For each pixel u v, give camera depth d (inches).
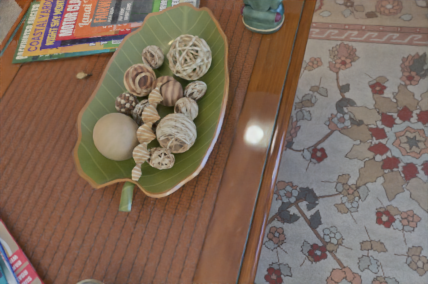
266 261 42.63
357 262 40.75
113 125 25.52
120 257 25.58
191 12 32.23
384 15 55.20
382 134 46.88
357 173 45.23
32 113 33.24
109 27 34.93
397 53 51.82
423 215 41.65
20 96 34.48
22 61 35.89
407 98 48.45
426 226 41.08
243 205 25.42
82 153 27.62
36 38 36.78
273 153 26.50
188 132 25.44
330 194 44.70
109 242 26.24
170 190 24.44
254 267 23.35
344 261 41.04
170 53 28.61
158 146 28.07
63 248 26.72
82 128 28.56
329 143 47.71
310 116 50.02
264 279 41.79
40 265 26.48
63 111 32.65
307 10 31.95
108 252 25.92
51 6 38.40
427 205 42.04
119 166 27.77
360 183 44.61
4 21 58.47
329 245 42.09
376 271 40.00
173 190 24.54
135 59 31.99
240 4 34.35
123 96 28.53
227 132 28.44
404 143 45.80
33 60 35.67
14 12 59.93
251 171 26.45
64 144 30.98
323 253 41.83
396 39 52.89
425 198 42.42
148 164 27.46
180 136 25.27
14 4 59.89
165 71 31.33
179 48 27.69
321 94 51.24
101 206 27.67
